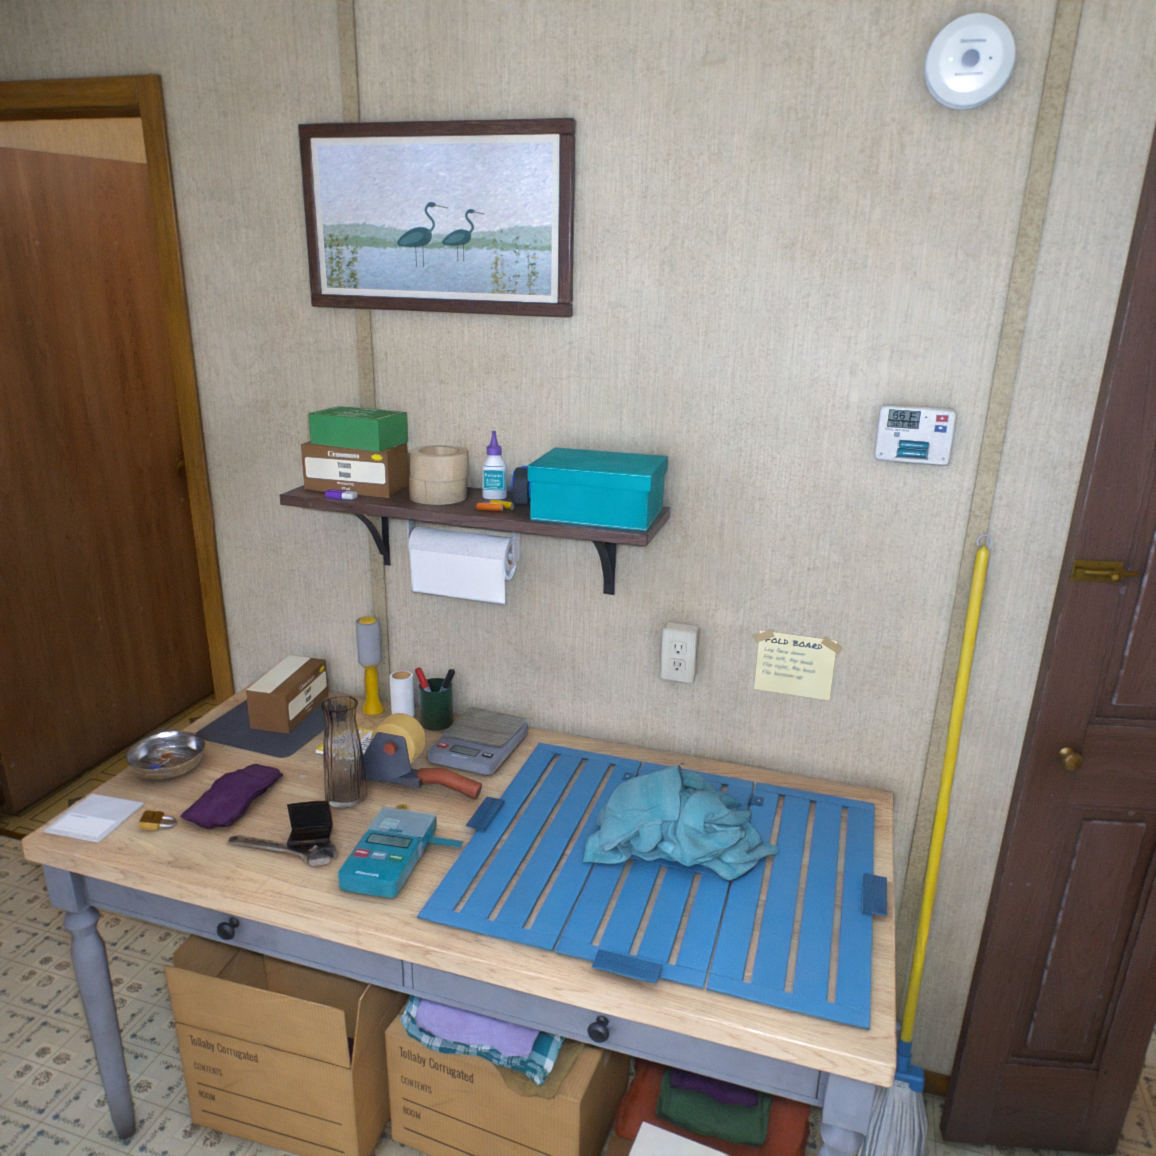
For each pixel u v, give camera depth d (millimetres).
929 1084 2051
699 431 1738
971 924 1898
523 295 1739
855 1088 1272
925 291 1543
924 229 1513
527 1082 1707
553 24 1584
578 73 1598
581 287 1717
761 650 1842
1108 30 1354
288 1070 1809
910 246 1527
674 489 1790
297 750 1946
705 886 1545
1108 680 1561
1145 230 1311
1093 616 1513
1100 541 1470
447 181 1712
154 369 3272
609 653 1951
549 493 1675
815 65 1484
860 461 1665
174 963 1843
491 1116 1784
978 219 1485
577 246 1695
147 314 3208
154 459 3329
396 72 1693
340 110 1748
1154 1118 2008
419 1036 1787
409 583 2049
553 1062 1697
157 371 3286
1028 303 1497
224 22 1761
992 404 1562
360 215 1786
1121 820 1651
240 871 1570
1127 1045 1809
